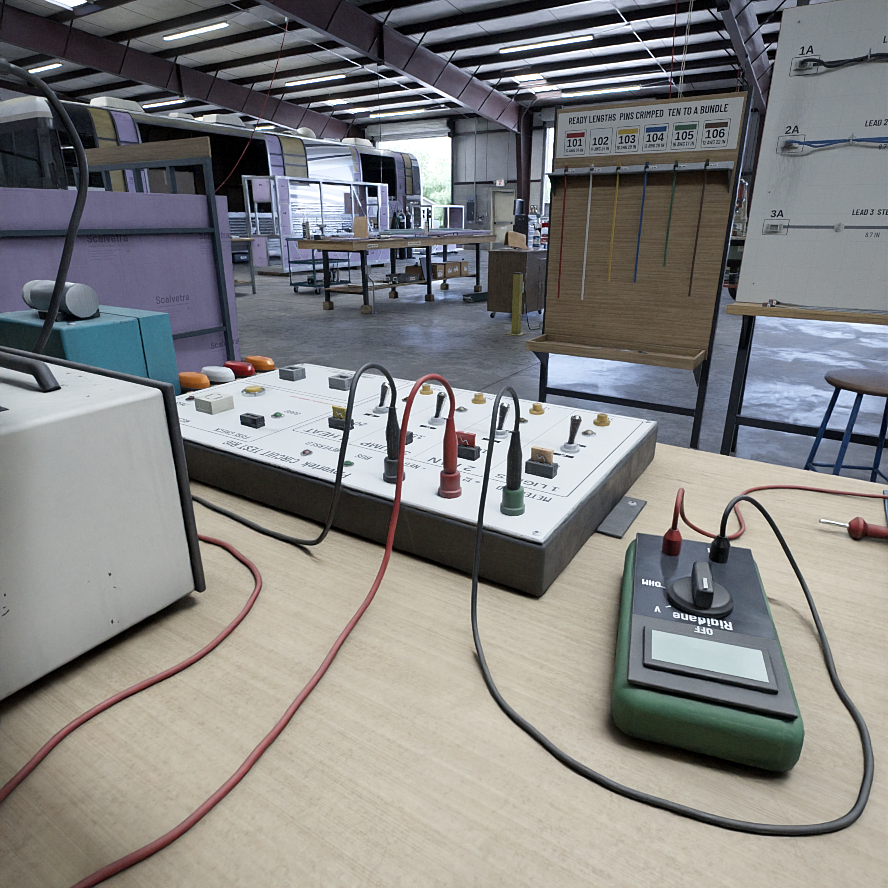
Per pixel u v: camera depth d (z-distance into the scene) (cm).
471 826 26.4
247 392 73.8
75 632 34.2
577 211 307.7
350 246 719.7
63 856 25.2
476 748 30.3
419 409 69.0
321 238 751.1
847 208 226.2
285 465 53.3
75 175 378.1
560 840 25.8
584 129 294.4
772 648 31.9
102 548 34.6
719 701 28.6
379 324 698.5
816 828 26.0
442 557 45.8
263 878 24.3
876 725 31.7
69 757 29.8
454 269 954.9
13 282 254.6
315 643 37.8
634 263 300.3
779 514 54.4
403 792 28.0
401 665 35.9
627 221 296.3
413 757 29.8
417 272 901.2
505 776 28.8
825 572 45.5
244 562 46.2
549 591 43.1
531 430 62.2
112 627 36.1
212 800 27.1
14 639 31.5
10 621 31.1
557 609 41.1
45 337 60.4
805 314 224.5
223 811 27.1
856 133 218.5
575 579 44.5
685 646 31.6
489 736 31.0
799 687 34.3
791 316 227.1
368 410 68.6
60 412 31.6
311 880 24.3
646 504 56.3
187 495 38.6
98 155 365.0
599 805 27.4
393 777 28.7
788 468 64.4
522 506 44.5
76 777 28.7
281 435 60.7
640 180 287.8
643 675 30.0
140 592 37.3
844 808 27.2
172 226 308.8
